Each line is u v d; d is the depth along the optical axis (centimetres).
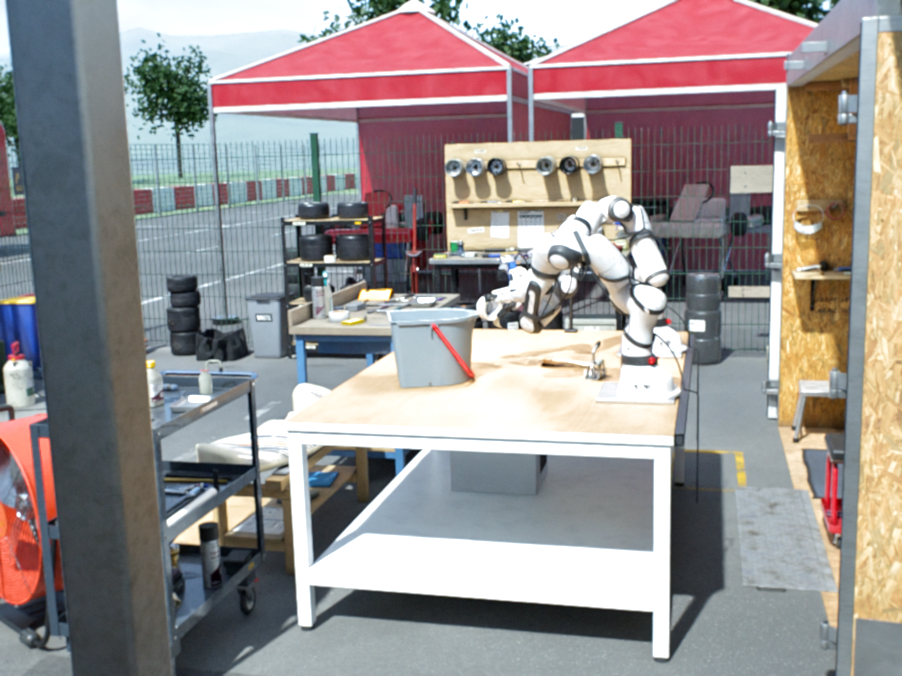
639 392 369.1
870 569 291.9
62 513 54.4
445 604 385.2
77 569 54.8
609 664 336.7
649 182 1379.1
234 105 1021.9
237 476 375.2
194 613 328.9
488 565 360.1
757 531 447.7
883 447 285.0
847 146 578.6
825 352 601.0
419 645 353.6
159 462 305.8
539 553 369.5
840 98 279.0
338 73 1004.3
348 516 482.6
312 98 1001.9
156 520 57.0
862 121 272.3
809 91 578.1
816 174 585.0
